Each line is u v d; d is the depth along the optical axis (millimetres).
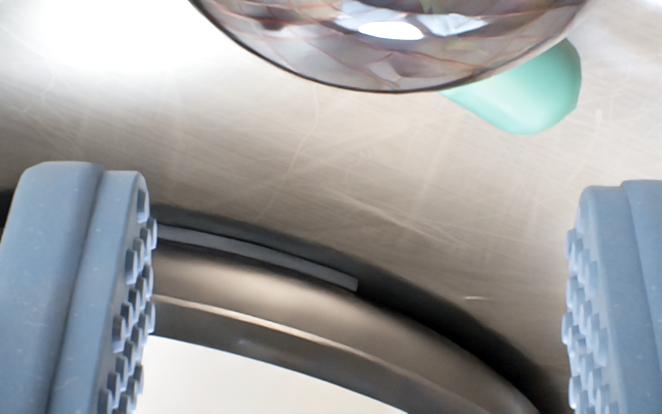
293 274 426
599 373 139
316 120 377
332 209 410
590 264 144
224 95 375
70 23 362
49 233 142
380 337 424
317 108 373
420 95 362
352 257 429
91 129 398
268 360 402
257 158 396
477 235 408
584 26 331
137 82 377
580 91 350
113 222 144
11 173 423
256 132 386
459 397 424
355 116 373
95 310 135
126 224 144
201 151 397
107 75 377
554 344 450
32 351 130
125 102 385
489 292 432
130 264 143
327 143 385
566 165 375
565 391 474
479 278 426
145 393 392
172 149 399
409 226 410
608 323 136
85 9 356
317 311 419
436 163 384
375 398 409
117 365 139
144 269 155
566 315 158
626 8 324
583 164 373
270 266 427
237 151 395
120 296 141
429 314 448
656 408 128
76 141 404
